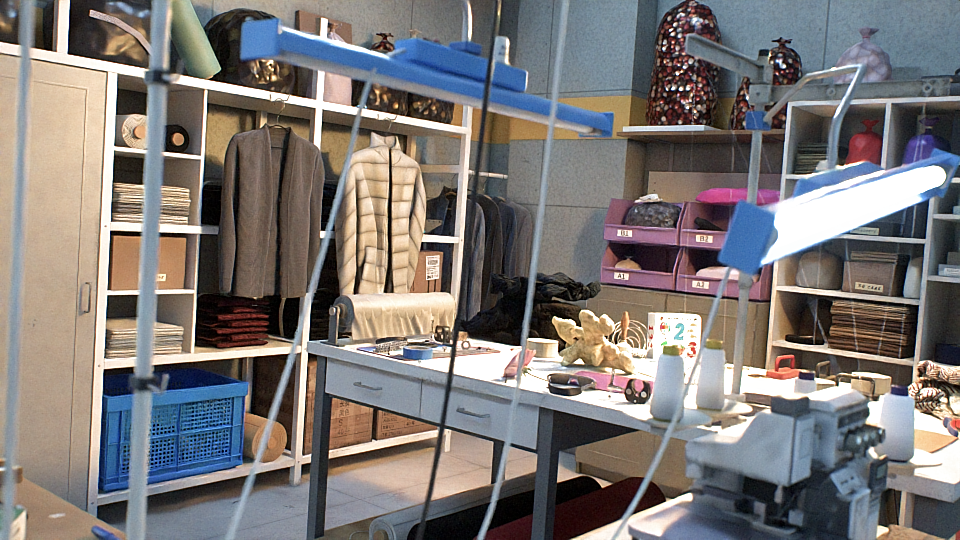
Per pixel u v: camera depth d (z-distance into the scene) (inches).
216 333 144.41
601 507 109.10
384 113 163.70
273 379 162.86
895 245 154.36
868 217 42.70
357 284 160.43
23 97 23.34
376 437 171.20
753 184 61.00
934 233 138.72
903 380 153.42
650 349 116.07
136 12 128.67
